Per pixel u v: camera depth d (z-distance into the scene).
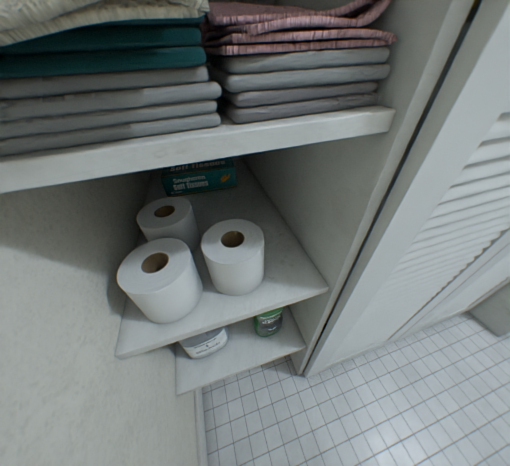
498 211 0.338
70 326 0.239
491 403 0.696
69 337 0.234
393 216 0.240
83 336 0.256
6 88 0.114
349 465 0.606
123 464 0.274
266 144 0.167
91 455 0.227
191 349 0.515
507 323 0.809
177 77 0.135
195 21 0.117
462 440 0.634
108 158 0.139
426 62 0.155
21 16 0.074
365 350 0.772
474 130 0.188
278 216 0.547
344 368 0.789
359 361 0.804
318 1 0.247
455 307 0.788
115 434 0.272
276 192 0.546
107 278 0.337
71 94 0.126
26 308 0.193
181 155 0.153
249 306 0.357
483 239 0.398
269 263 0.427
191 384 0.531
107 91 0.130
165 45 0.121
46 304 0.215
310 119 0.169
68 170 0.137
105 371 0.281
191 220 0.428
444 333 0.868
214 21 0.147
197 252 0.460
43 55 0.110
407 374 0.766
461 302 0.772
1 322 0.170
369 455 0.619
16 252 0.196
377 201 0.244
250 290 0.372
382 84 0.192
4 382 0.162
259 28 0.128
